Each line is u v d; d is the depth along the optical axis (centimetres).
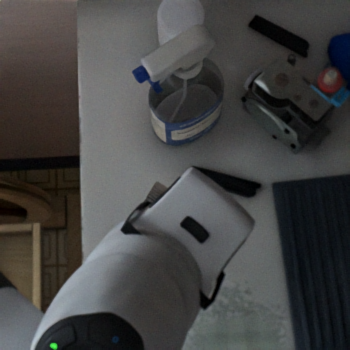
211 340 104.3
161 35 112.9
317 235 107.2
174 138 109.3
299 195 109.2
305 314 103.8
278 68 105.5
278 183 110.2
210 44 93.5
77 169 193.9
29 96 156.2
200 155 112.9
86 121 115.8
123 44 119.5
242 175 111.5
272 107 107.5
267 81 105.0
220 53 117.9
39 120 167.7
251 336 104.1
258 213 109.6
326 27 118.1
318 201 108.9
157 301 58.4
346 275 105.1
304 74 115.9
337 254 106.3
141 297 57.7
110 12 121.4
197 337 104.5
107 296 56.7
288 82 104.5
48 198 151.6
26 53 139.3
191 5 111.1
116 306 56.1
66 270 185.8
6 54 139.4
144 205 71.2
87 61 119.0
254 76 113.0
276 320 104.5
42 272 118.6
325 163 111.3
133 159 113.4
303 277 105.6
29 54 139.6
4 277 66.1
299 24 118.6
